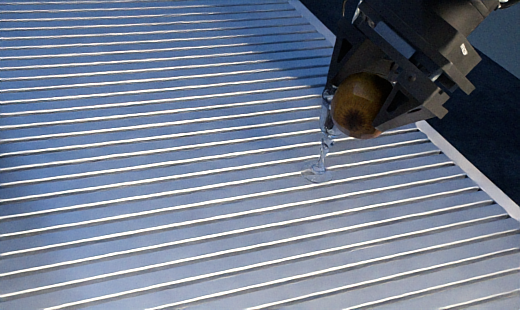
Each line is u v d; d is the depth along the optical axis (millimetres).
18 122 998
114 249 832
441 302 848
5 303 745
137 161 972
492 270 908
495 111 2863
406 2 505
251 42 1303
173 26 1303
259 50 1283
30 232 836
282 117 1119
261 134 1072
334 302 820
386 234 932
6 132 976
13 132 978
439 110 509
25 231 833
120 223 869
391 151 1089
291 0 1482
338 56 558
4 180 897
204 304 786
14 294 758
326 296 840
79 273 794
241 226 900
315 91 1199
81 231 847
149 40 1247
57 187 903
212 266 835
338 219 941
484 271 904
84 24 1253
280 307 817
